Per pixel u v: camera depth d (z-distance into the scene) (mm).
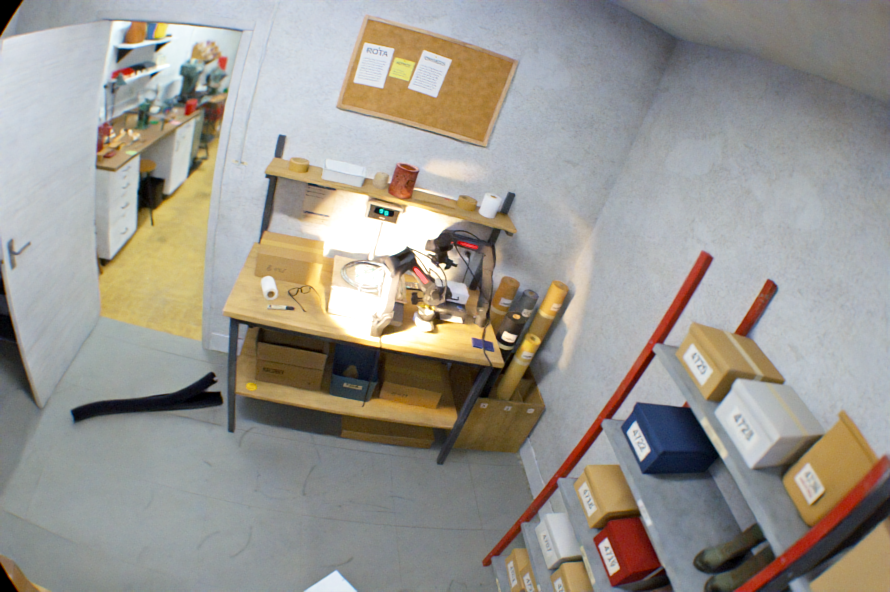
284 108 2117
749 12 1113
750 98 1635
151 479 1896
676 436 1455
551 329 3045
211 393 2498
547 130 2401
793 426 1030
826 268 1230
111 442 1933
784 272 1417
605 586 1388
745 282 1603
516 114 2330
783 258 1429
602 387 2392
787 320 1373
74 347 2208
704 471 1525
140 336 2641
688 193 2006
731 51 1743
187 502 1898
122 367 2369
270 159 2251
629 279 2357
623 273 2417
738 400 1131
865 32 659
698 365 1318
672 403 1871
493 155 2442
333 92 2121
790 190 1418
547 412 2865
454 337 2371
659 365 2010
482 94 2232
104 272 2956
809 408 1202
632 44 2164
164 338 2728
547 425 2829
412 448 2802
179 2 1662
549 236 2770
